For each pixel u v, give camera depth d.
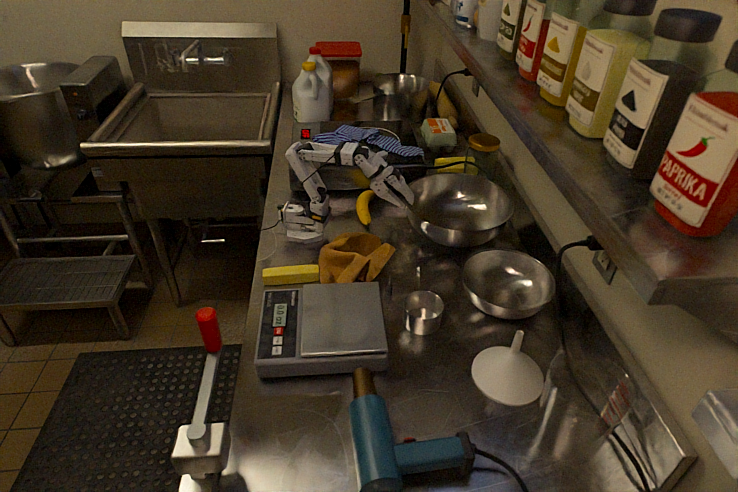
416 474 0.768
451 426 0.836
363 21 2.078
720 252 0.537
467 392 0.892
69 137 1.911
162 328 2.186
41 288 2.002
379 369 0.910
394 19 2.085
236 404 0.859
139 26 1.993
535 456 0.797
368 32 2.107
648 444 0.777
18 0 1.920
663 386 0.784
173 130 2.206
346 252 1.086
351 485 0.751
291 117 1.865
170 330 2.178
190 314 2.258
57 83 2.083
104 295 2.011
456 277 1.146
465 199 1.357
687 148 0.529
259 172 1.754
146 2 1.962
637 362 0.849
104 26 2.001
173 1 1.968
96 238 2.166
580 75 0.745
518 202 1.273
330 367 0.894
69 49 2.042
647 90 0.591
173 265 2.213
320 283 1.117
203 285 2.417
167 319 2.230
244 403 0.861
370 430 0.754
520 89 0.935
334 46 1.985
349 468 0.773
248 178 1.862
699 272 0.509
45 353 2.060
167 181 1.838
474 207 1.342
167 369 1.996
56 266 2.114
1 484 1.627
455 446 0.752
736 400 0.420
